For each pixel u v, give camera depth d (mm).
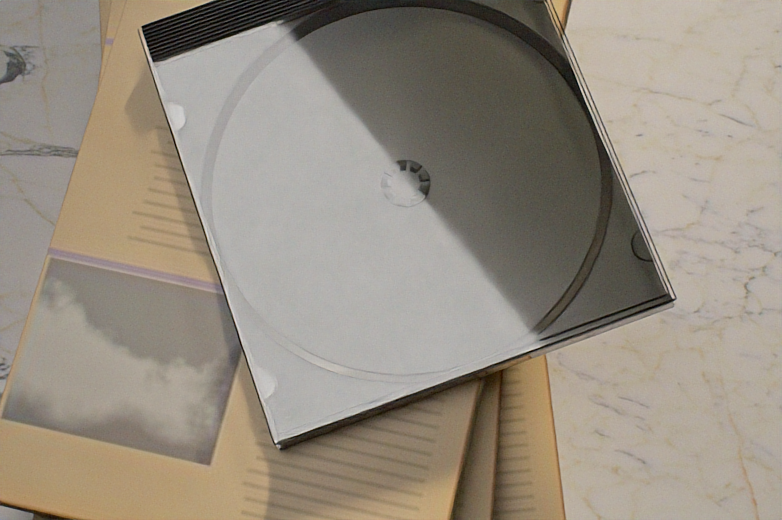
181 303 525
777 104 604
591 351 578
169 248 531
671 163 598
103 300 527
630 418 571
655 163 598
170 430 512
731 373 575
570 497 563
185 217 534
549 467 547
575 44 612
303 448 509
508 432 551
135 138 543
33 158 602
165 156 541
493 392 534
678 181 596
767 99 605
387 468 506
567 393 574
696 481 564
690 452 567
